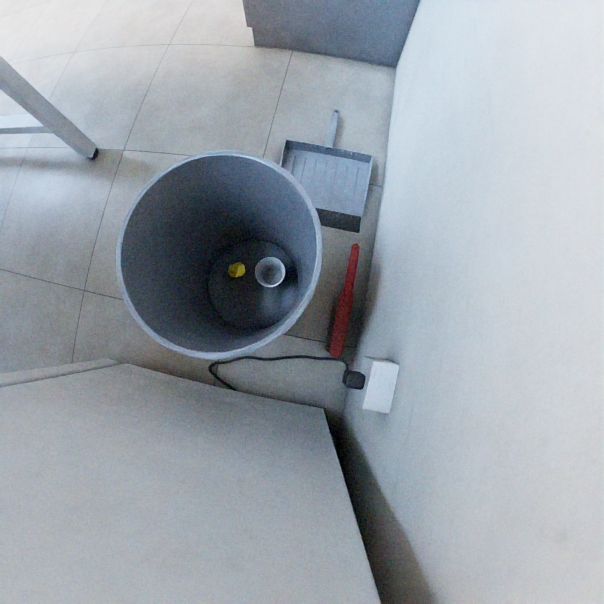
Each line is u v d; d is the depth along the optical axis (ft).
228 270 2.883
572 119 0.539
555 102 0.597
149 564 0.601
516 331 0.706
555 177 0.611
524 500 0.513
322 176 2.978
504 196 0.845
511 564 0.464
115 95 3.108
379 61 3.058
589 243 0.494
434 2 1.707
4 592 0.323
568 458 0.439
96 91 3.121
